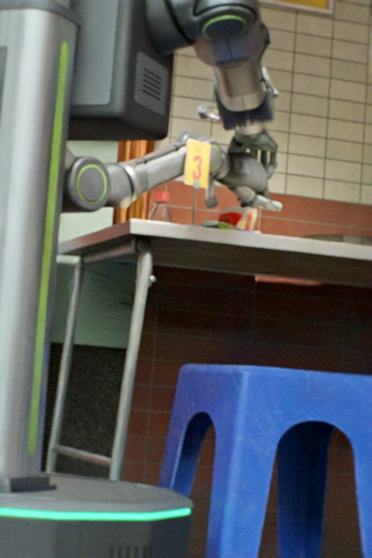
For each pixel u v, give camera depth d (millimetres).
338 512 3412
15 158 1936
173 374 3302
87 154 3266
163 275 3307
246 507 2213
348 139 3472
